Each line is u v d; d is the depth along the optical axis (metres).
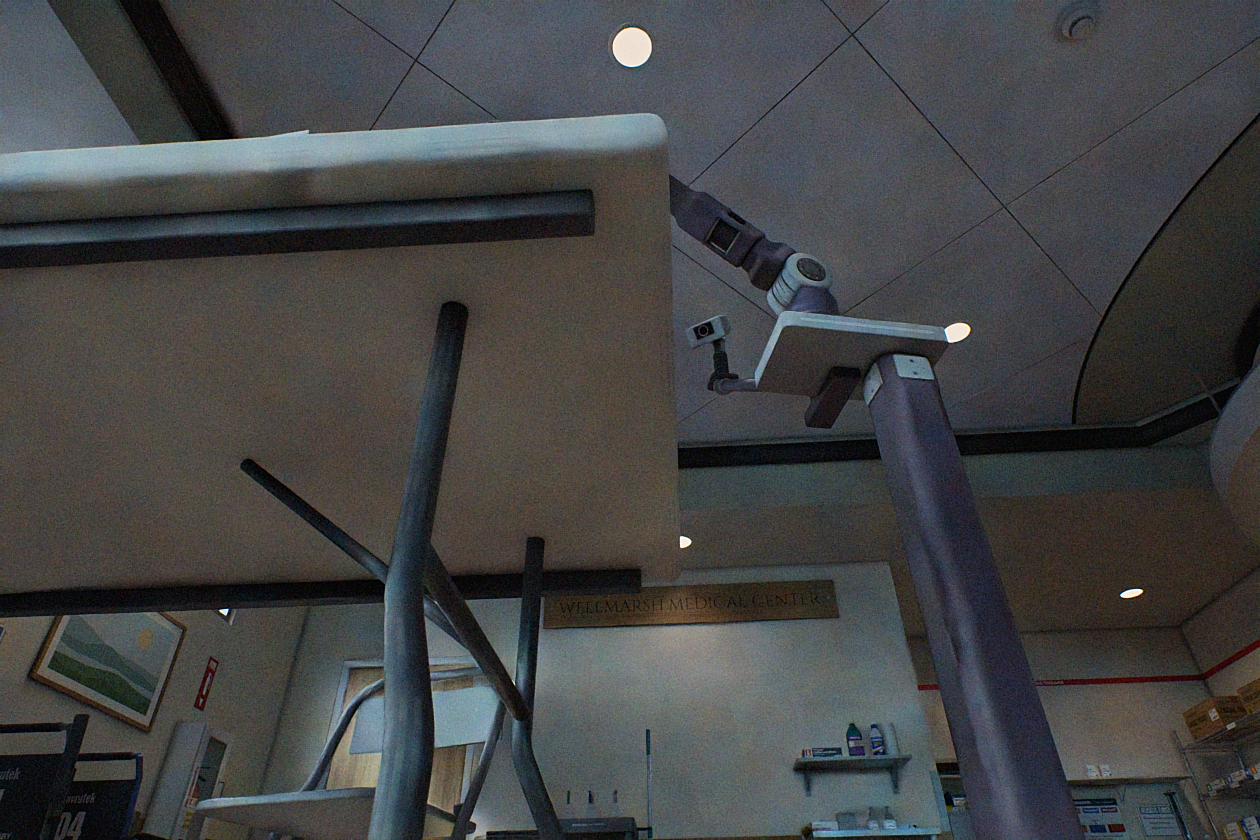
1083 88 3.323
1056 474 5.112
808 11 3.044
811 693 5.225
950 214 3.855
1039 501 5.096
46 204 0.590
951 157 3.590
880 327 1.102
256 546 1.043
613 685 5.342
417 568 0.526
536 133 0.566
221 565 1.087
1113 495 5.048
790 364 1.143
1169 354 4.738
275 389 0.774
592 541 1.045
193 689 4.416
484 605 5.766
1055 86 3.313
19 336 0.707
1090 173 3.672
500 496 0.946
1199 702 6.536
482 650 0.705
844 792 4.841
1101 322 4.518
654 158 0.566
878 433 1.102
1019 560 5.806
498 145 0.563
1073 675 6.737
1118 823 6.021
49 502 0.943
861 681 5.252
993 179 3.692
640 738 5.116
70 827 3.027
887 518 5.250
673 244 3.985
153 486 0.917
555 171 0.573
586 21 3.064
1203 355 4.751
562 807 4.890
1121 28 3.116
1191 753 6.300
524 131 0.568
